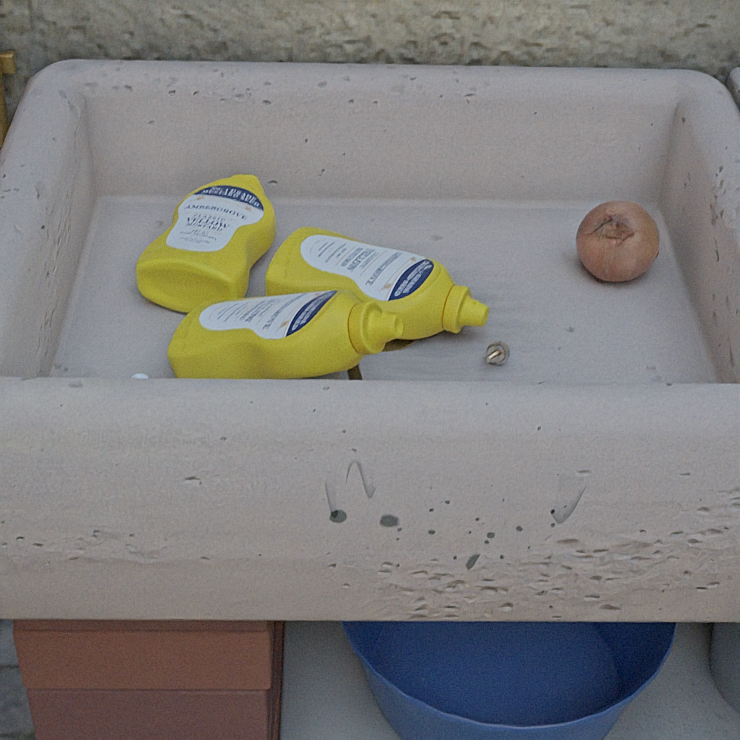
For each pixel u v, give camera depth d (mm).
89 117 1311
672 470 941
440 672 1450
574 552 988
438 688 1433
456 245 1318
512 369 1167
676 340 1206
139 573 993
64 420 915
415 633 1491
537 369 1168
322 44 1335
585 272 1287
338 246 1211
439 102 1308
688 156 1266
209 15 1315
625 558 993
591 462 935
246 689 1173
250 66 1317
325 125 1321
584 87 1314
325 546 980
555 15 1320
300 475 938
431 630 1495
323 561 989
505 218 1359
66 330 1192
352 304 1058
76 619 1025
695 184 1241
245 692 1172
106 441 916
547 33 1332
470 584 1007
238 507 955
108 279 1257
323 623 1503
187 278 1191
